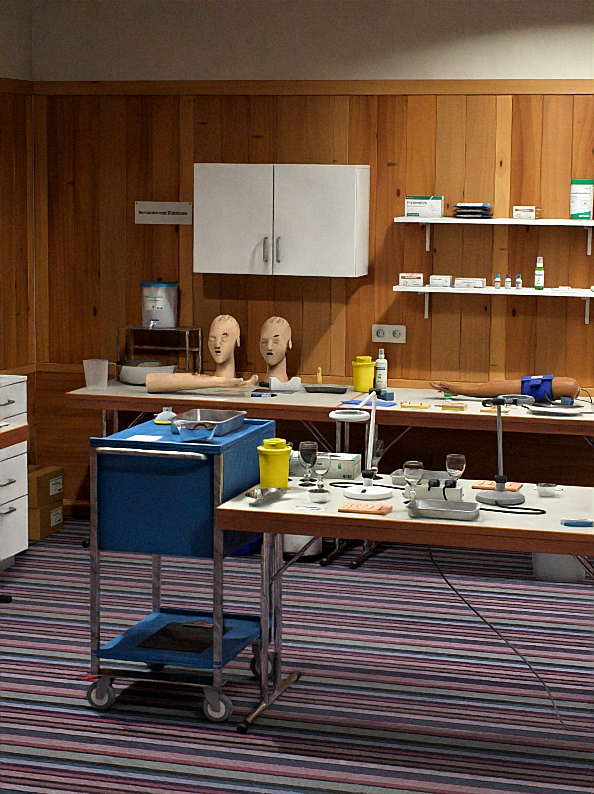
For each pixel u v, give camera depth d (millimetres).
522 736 5511
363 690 5976
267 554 5649
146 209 8581
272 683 6046
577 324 8046
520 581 7574
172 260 8580
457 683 6069
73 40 8586
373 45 8158
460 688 6011
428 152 8146
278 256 8150
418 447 8337
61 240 8737
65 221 8718
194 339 8598
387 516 5261
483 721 5656
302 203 8084
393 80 8143
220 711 5597
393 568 7793
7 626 6751
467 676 6153
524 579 7611
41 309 8816
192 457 5412
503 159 8049
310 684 6039
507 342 8150
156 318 8413
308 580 7551
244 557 7980
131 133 8559
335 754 5324
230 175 8168
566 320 8060
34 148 8717
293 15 8250
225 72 8382
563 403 7701
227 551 5565
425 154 8151
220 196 8195
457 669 6238
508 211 8073
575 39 7888
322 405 7679
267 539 5642
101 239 8674
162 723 5601
